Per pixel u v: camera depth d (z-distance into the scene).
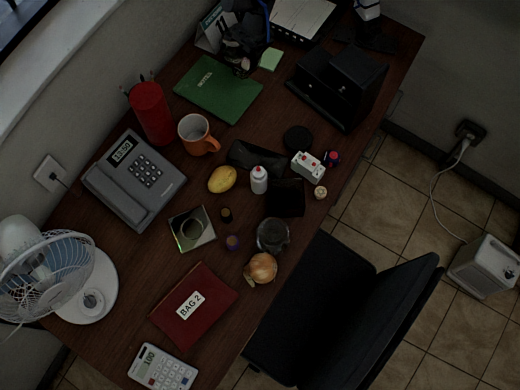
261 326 1.283
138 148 1.127
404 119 1.863
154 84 0.983
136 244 1.099
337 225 1.875
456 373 1.635
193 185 1.153
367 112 1.184
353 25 1.336
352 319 1.144
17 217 0.819
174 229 1.103
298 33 1.315
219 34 1.269
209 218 1.117
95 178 1.058
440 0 1.207
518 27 1.096
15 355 1.268
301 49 1.301
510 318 1.707
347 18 1.346
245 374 1.663
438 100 1.621
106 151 1.190
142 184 1.113
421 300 0.911
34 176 0.978
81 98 1.017
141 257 1.087
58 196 1.133
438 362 1.657
